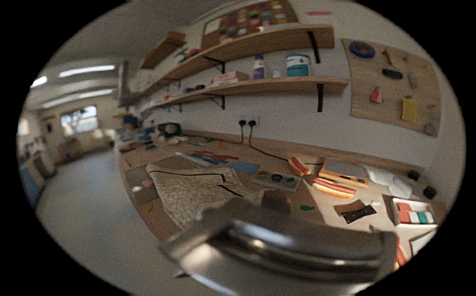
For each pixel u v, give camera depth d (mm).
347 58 243
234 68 564
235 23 352
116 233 449
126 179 300
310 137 518
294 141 571
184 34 559
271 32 226
